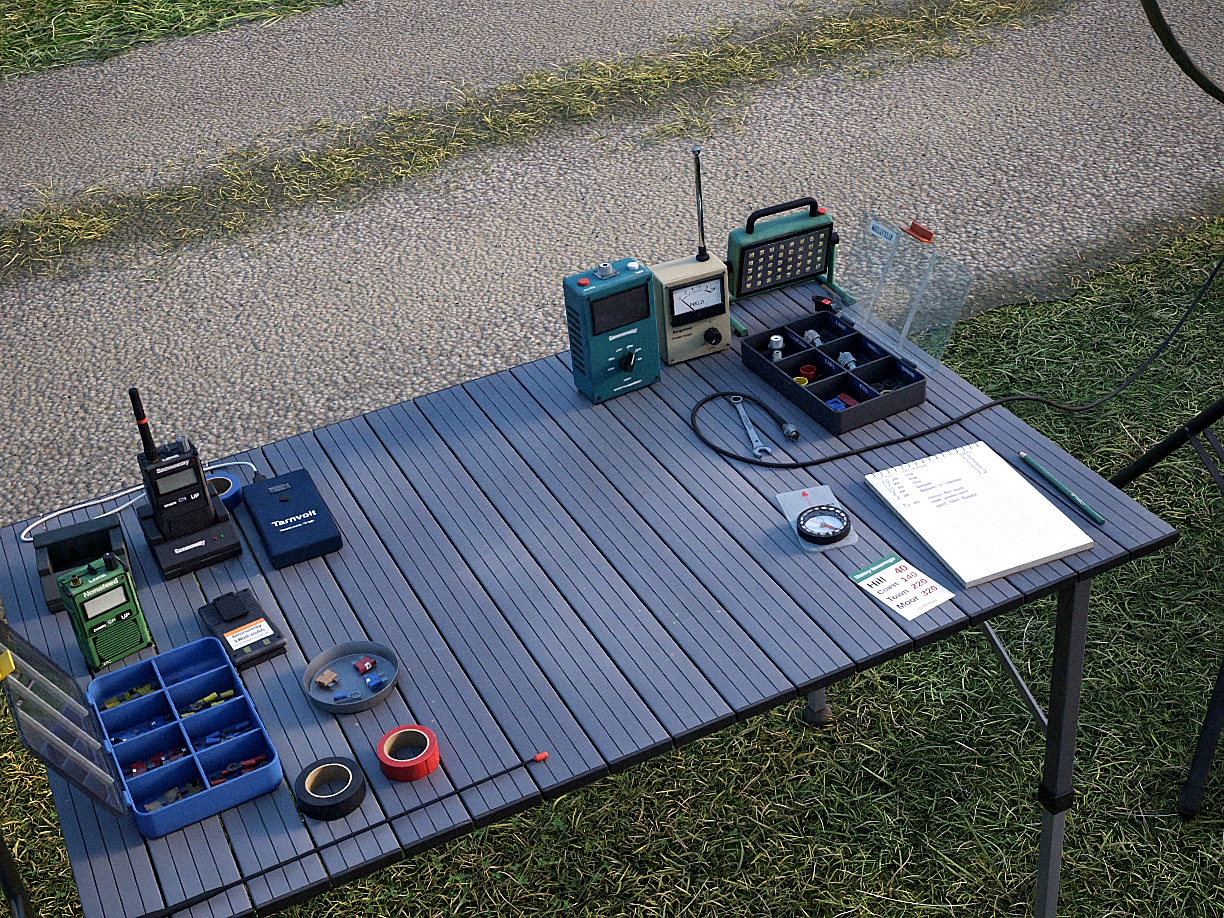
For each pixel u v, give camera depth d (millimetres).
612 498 1761
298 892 1326
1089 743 2373
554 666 1535
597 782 2380
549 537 1711
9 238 4259
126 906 1329
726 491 1754
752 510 1720
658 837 2287
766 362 1918
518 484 1800
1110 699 2442
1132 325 3379
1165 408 3115
